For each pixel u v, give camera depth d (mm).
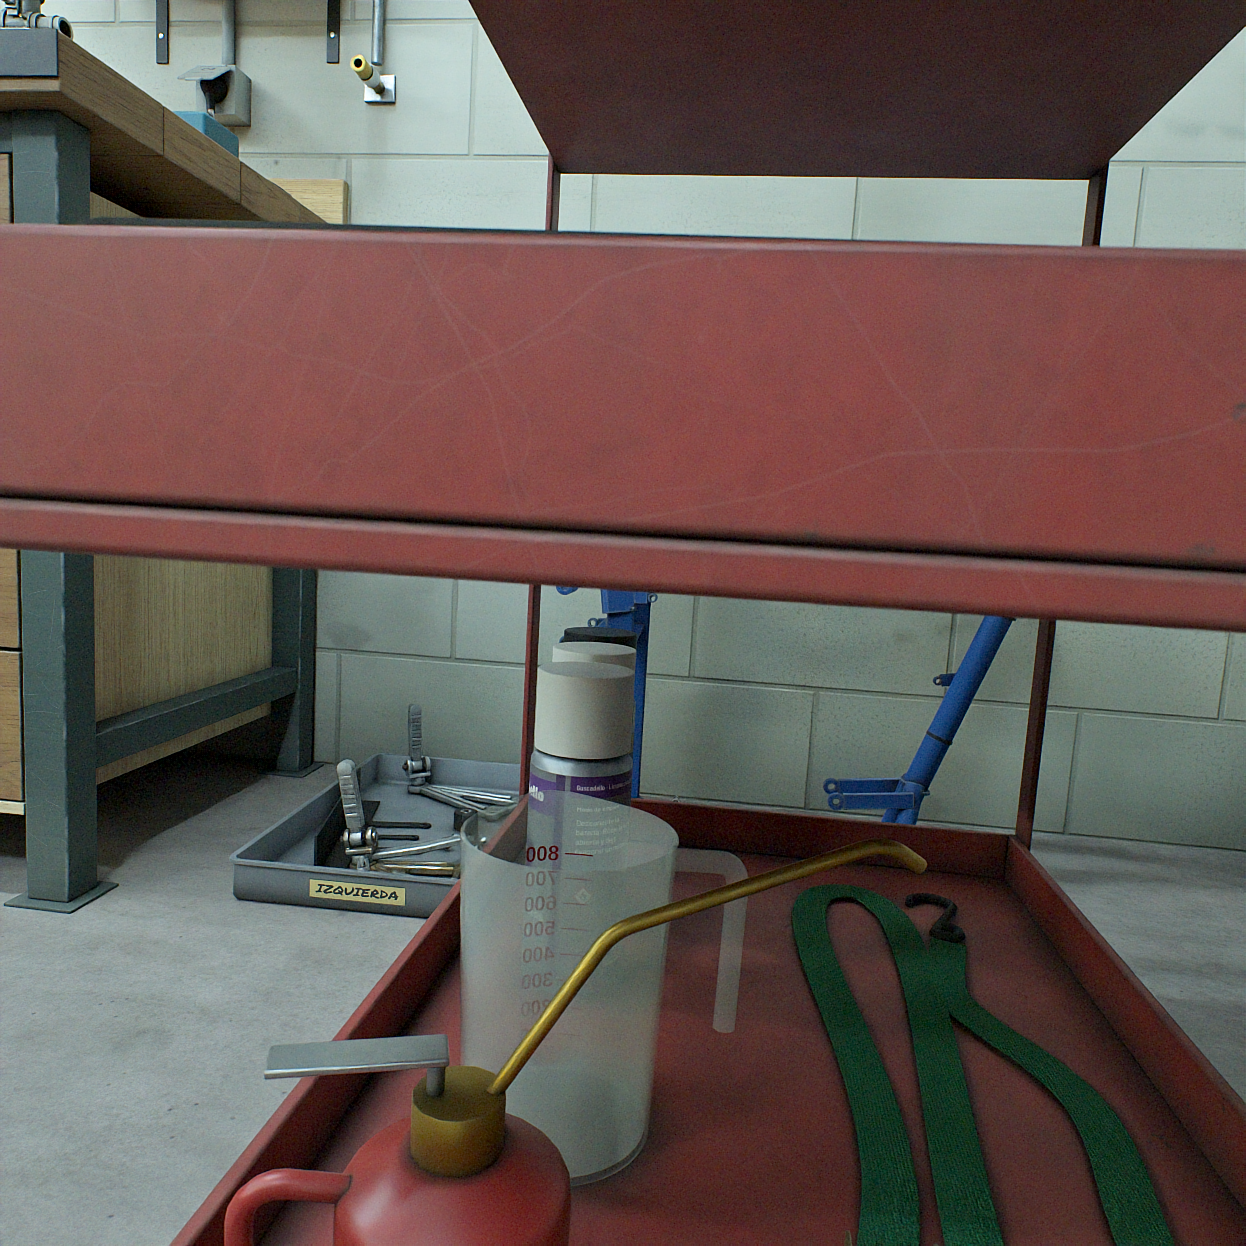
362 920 1040
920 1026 572
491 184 1480
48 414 140
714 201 1438
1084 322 119
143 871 1138
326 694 1615
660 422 128
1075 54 569
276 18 1496
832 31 558
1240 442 118
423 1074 502
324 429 134
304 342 133
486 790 1523
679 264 125
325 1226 394
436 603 1570
